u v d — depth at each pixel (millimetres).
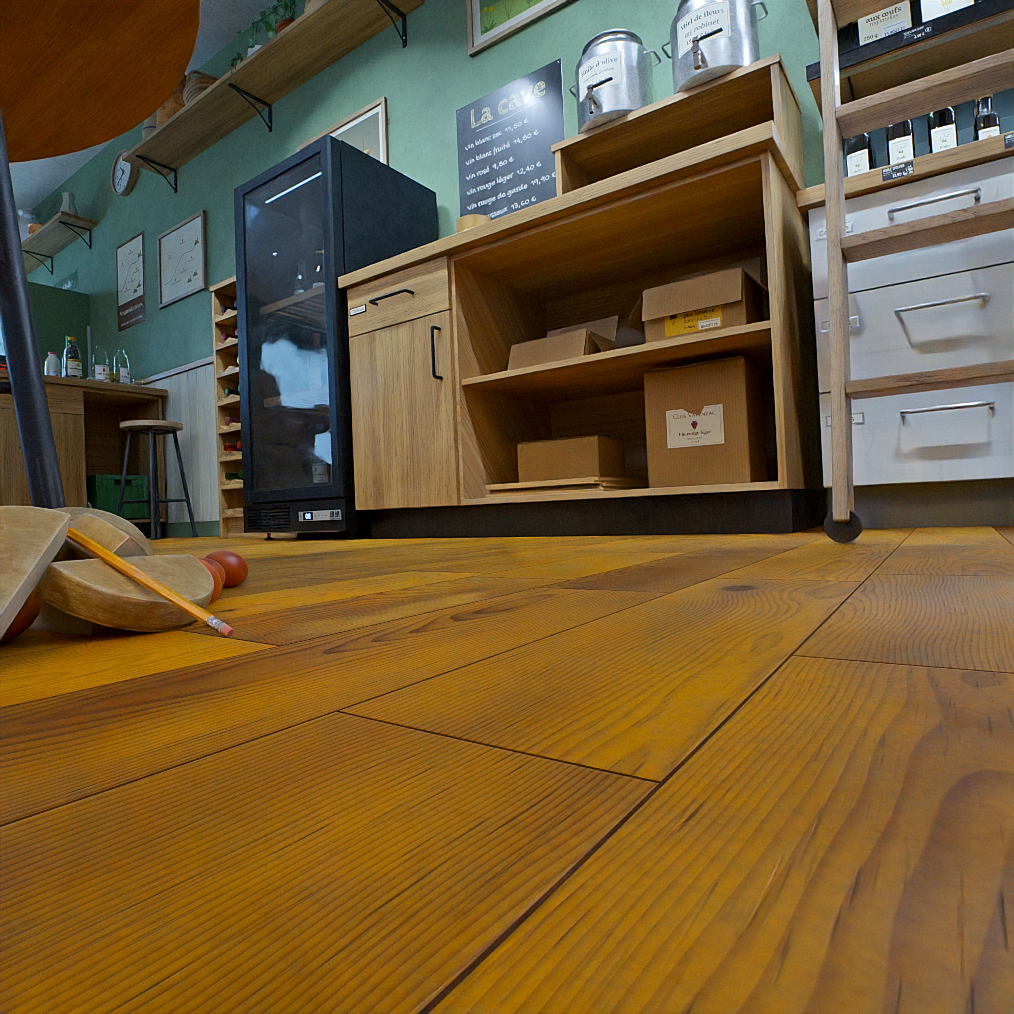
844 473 1039
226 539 2937
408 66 2761
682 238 1843
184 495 3881
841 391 1064
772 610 455
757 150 1416
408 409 2032
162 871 145
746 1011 97
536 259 1959
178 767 208
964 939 110
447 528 2034
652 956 111
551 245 1858
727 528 1527
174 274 3916
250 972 111
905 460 1390
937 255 1345
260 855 151
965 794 164
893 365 1399
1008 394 1280
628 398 2189
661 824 158
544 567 870
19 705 287
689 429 1678
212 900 133
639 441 2169
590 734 224
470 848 151
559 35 2322
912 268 1372
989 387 1298
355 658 360
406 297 2028
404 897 132
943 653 310
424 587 695
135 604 449
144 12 785
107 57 859
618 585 639
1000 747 193
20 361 597
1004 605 428
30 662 380
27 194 5054
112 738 238
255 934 121
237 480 3016
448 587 685
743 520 1505
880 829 149
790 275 1539
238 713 265
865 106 1117
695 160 1465
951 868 132
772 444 1920
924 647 324
